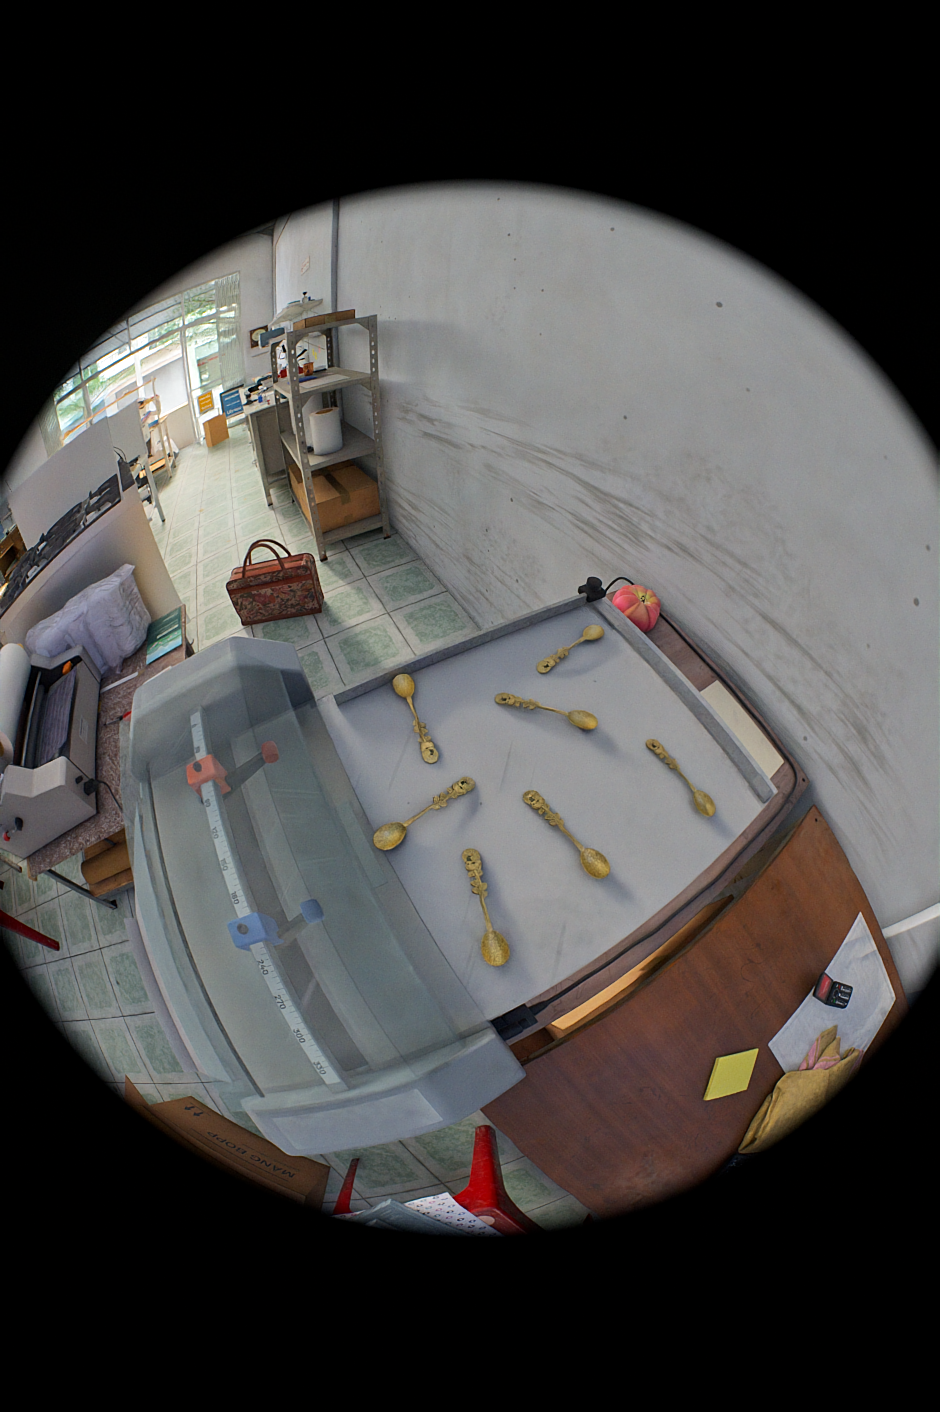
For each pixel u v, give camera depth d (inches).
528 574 50.37
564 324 23.77
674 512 27.47
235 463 127.21
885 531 11.92
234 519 96.11
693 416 20.70
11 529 75.86
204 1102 22.74
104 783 28.17
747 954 16.47
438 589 75.94
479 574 61.92
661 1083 12.45
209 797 12.30
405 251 29.38
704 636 30.50
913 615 12.07
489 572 58.92
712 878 20.17
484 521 53.70
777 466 17.24
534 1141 10.84
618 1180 8.04
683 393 20.04
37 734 26.22
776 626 23.49
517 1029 12.43
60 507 47.39
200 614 72.97
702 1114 10.32
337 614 71.95
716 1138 8.66
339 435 65.21
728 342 13.72
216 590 77.28
